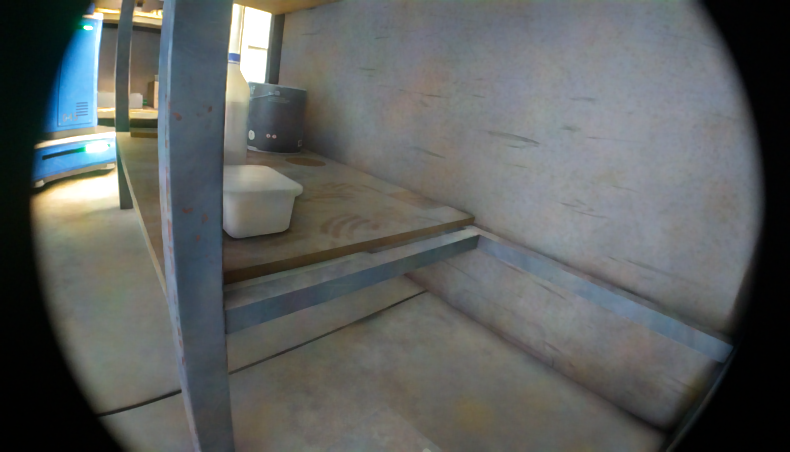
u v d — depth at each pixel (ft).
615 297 1.443
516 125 1.996
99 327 1.562
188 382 0.865
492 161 2.136
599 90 1.641
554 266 1.649
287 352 1.751
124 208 3.037
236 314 0.934
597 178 1.699
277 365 1.647
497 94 2.063
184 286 0.780
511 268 2.112
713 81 1.258
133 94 6.836
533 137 1.929
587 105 1.694
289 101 2.866
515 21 1.919
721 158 1.280
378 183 2.517
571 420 1.572
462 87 2.240
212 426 0.968
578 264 1.810
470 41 2.156
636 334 1.607
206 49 0.649
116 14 5.196
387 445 1.126
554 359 1.947
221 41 0.665
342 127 3.252
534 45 1.858
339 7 3.117
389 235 1.524
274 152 2.947
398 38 2.611
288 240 1.289
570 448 1.401
